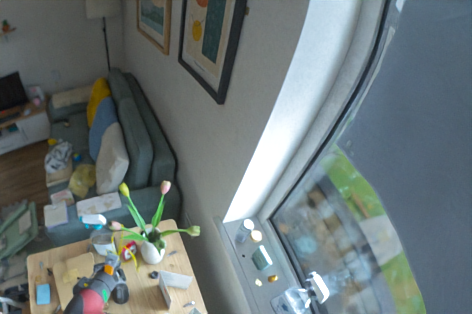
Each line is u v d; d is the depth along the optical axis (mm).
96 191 1514
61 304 885
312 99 430
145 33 1047
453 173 143
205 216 1126
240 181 718
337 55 291
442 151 157
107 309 922
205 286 1421
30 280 957
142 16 985
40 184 2117
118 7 1241
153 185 1389
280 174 722
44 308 911
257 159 622
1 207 2003
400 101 217
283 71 365
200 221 1217
